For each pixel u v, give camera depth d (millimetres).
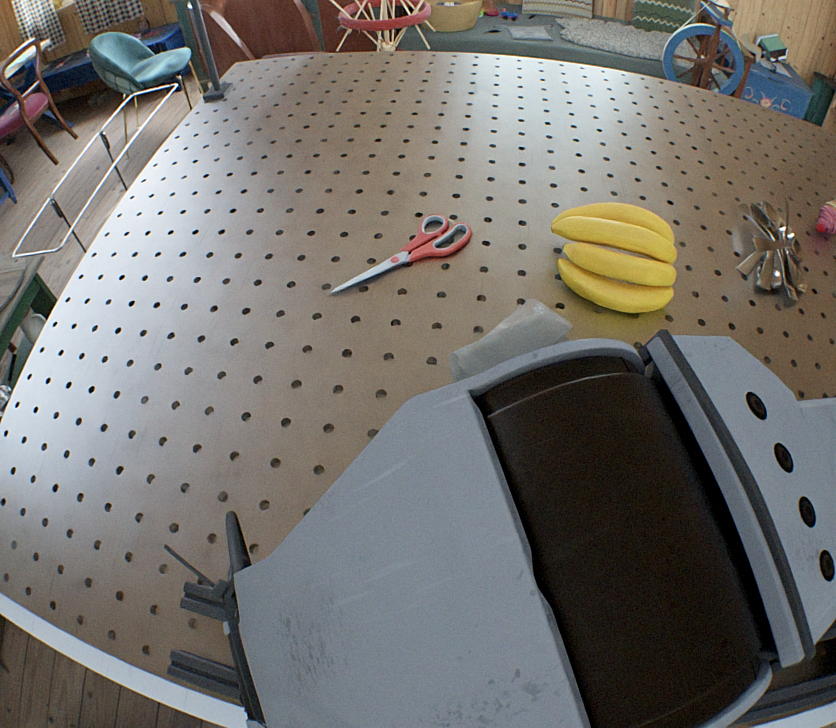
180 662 391
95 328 669
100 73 1978
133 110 2833
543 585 77
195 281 705
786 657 66
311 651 96
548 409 90
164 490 525
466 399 96
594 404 89
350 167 824
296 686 96
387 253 707
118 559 476
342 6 2278
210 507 515
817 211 765
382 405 579
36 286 1403
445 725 72
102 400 593
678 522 77
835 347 592
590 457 84
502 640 72
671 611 68
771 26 2101
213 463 544
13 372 1500
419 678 78
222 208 786
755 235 720
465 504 85
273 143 897
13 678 984
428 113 915
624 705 61
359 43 2478
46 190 2410
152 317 666
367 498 99
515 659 70
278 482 531
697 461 112
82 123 2873
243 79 1075
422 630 81
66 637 417
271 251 721
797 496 90
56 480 528
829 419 128
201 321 656
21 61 2187
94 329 667
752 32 2196
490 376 97
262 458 547
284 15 1888
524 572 77
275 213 768
